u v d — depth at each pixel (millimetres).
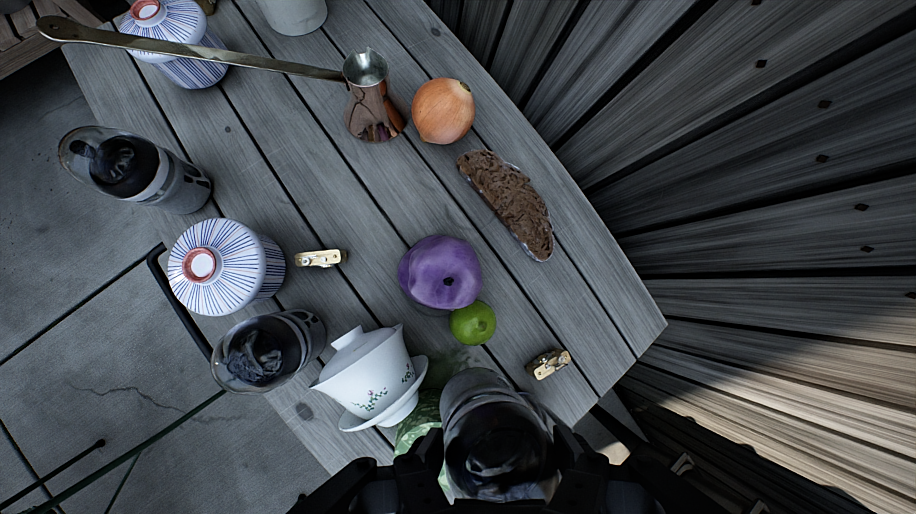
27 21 522
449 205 336
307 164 312
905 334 192
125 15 218
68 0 529
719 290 362
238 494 694
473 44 481
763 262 284
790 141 202
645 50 260
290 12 292
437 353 314
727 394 472
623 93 315
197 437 694
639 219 425
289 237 300
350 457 282
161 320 715
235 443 713
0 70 537
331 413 285
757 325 334
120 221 721
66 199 694
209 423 706
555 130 463
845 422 282
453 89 269
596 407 808
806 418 334
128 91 281
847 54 151
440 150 342
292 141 312
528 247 332
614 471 89
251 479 707
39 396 617
